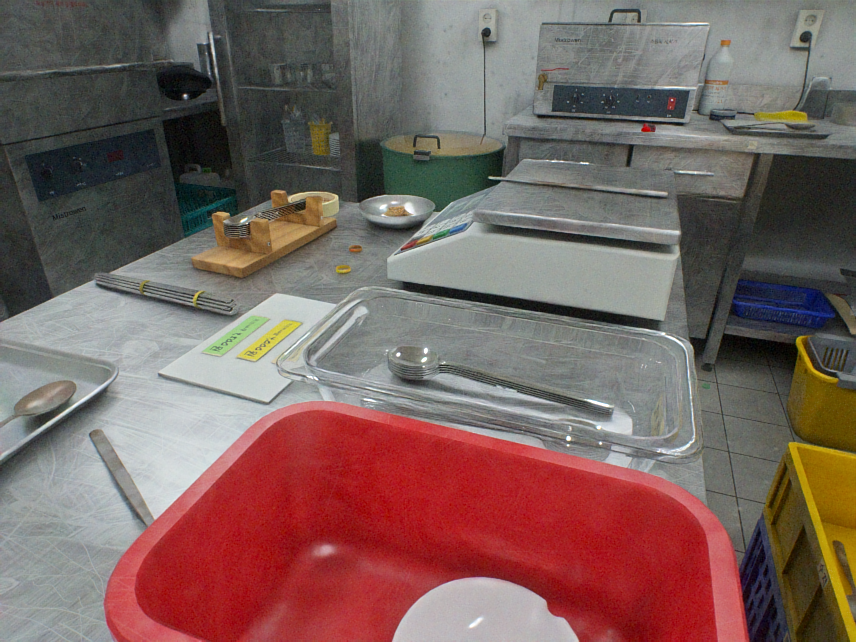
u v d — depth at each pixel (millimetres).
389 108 2474
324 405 351
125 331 638
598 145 1934
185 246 879
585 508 307
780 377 2115
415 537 353
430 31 2546
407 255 714
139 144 2072
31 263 1814
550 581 330
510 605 318
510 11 2404
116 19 1893
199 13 2880
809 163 2280
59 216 1824
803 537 885
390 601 340
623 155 1921
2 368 567
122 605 230
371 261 830
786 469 1008
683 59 1866
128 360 584
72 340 619
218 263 778
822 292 2143
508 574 338
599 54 1941
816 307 2134
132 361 582
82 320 661
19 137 1658
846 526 1027
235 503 305
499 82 2541
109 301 706
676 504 283
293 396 530
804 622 822
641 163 1913
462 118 2665
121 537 384
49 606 339
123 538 384
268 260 813
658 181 776
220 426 490
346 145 2239
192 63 2876
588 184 759
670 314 686
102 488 424
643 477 297
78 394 529
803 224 2381
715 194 1879
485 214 650
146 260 827
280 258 838
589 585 322
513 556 333
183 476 436
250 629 318
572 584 325
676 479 437
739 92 2240
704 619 233
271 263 820
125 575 243
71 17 1747
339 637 320
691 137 1803
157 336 629
